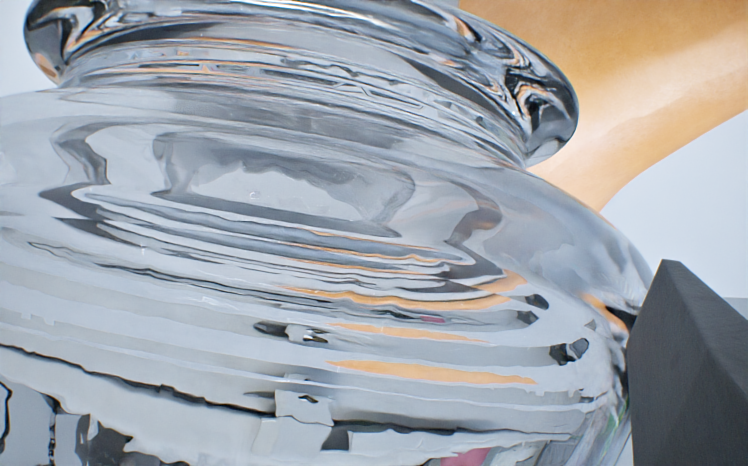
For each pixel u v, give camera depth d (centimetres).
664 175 58.0
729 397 13.6
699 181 58.1
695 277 15.2
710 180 57.7
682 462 14.4
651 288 15.6
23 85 58.6
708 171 56.6
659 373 15.1
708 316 14.5
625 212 64.1
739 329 14.4
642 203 62.3
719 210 61.7
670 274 15.2
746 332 14.4
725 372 13.7
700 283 15.1
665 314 15.1
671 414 14.7
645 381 15.4
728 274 72.5
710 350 14.0
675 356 14.7
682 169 56.9
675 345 14.8
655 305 15.4
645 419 15.3
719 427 13.8
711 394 13.9
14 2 49.4
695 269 72.5
